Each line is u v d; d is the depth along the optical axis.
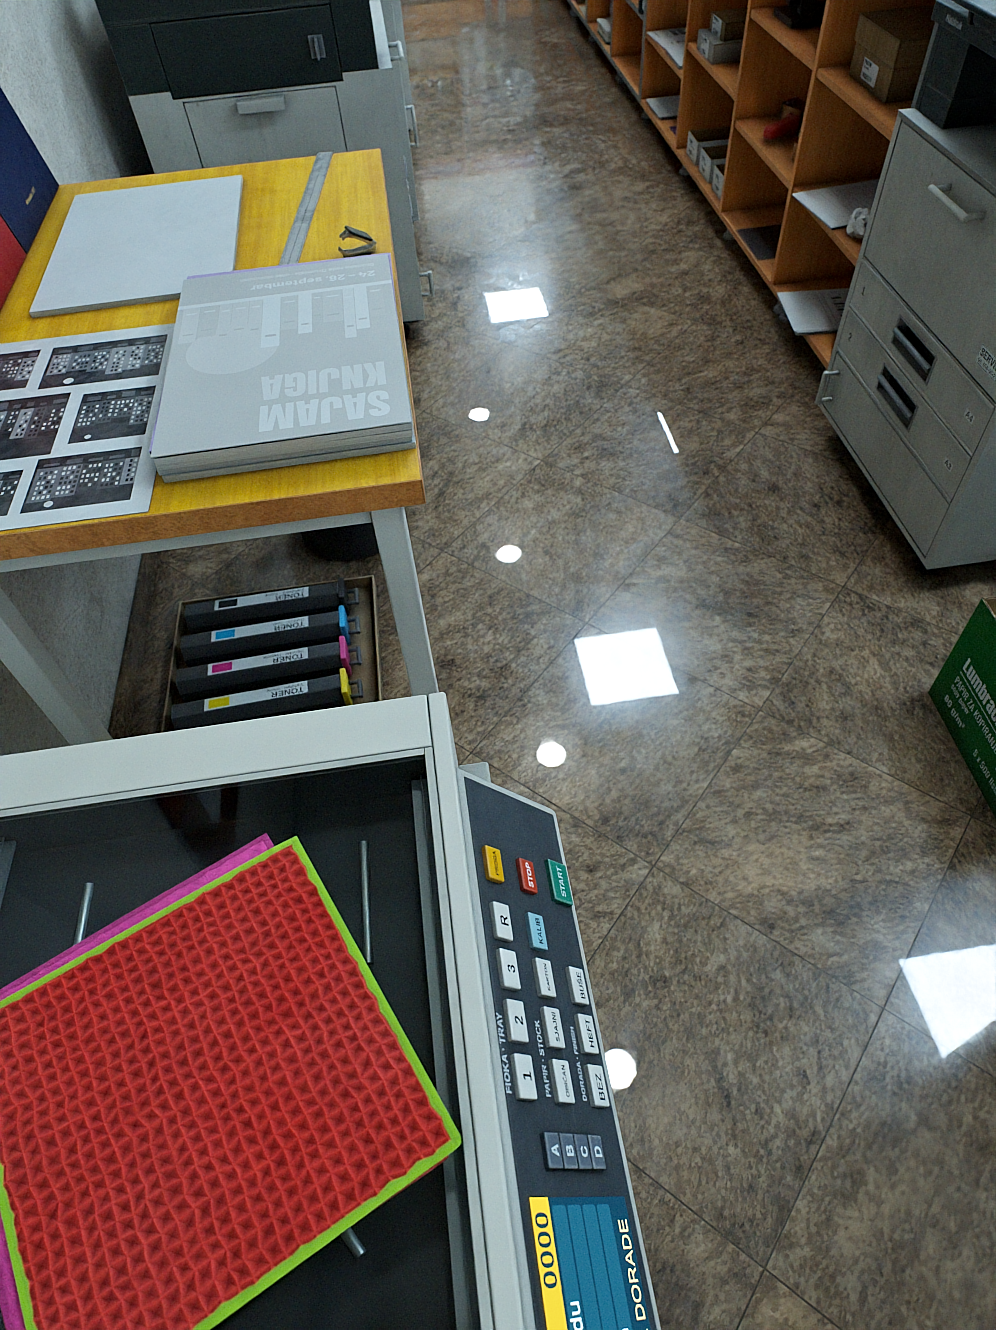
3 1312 0.401
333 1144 0.436
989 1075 1.207
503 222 3.017
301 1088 0.454
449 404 2.326
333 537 1.884
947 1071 1.213
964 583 1.805
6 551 0.955
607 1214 0.475
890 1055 1.230
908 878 1.398
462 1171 0.459
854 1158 1.152
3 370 1.155
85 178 1.889
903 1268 1.073
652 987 1.310
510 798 0.627
